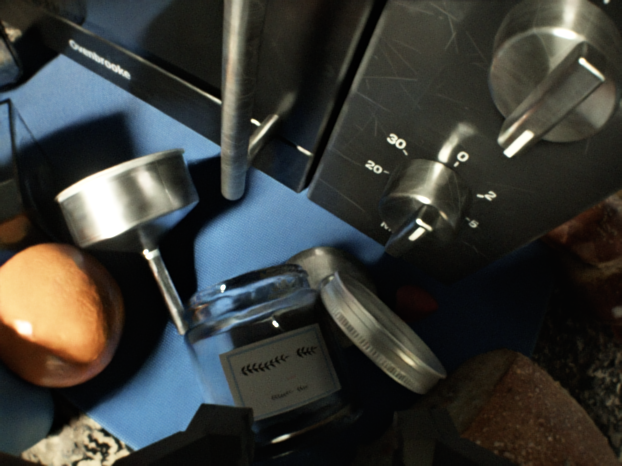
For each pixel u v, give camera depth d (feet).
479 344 0.884
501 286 0.948
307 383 0.553
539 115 0.300
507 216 0.575
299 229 0.900
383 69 0.482
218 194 0.893
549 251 0.978
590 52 0.245
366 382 0.810
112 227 0.601
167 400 0.724
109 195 0.593
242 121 0.489
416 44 0.427
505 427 0.562
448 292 0.915
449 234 0.568
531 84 0.317
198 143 0.927
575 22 0.263
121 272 0.793
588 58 0.241
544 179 0.480
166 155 0.652
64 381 0.561
